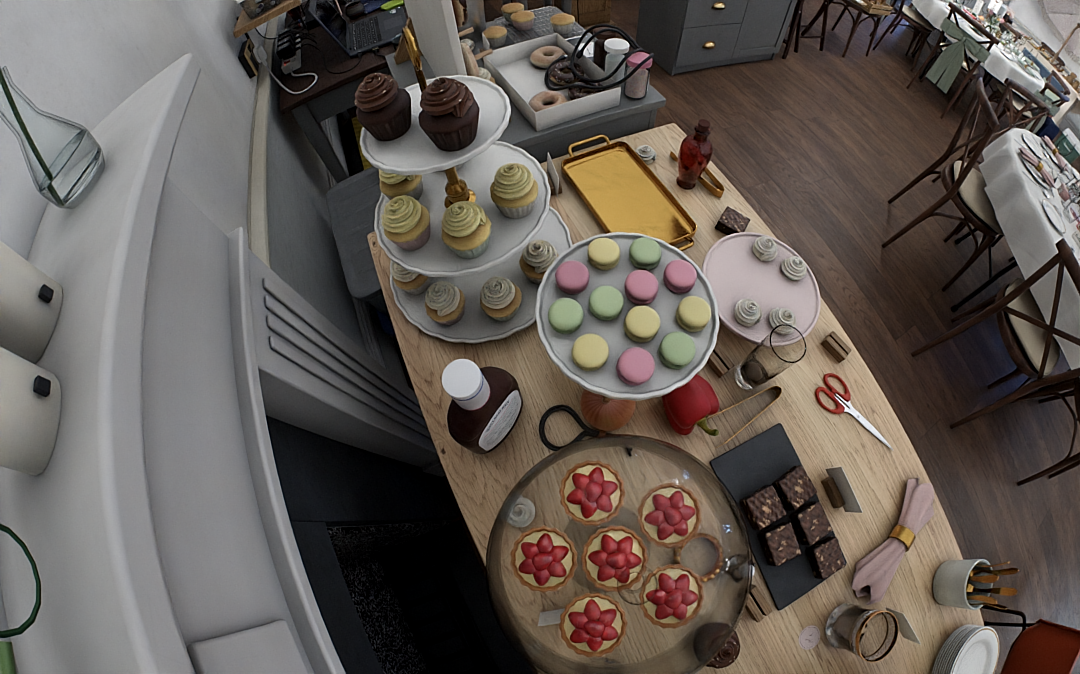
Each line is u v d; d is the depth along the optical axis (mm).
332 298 1081
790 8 1846
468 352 661
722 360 629
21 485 97
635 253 522
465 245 488
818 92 2132
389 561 1215
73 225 166
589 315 515
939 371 1420
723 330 668
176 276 312
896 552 486
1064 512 1092
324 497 564
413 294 678
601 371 488
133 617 87
